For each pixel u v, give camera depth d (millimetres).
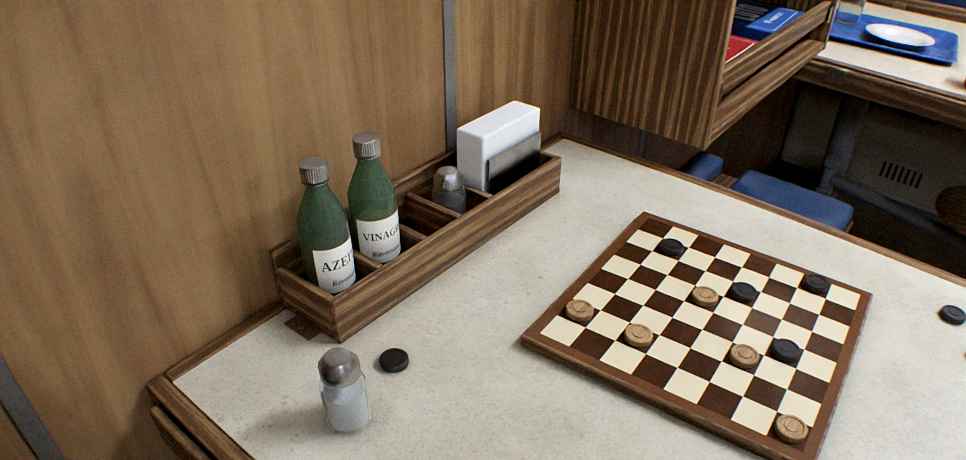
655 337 664
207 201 625
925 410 591
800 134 2369
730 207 885
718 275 742
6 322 510
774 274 742
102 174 529
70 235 527
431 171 835
